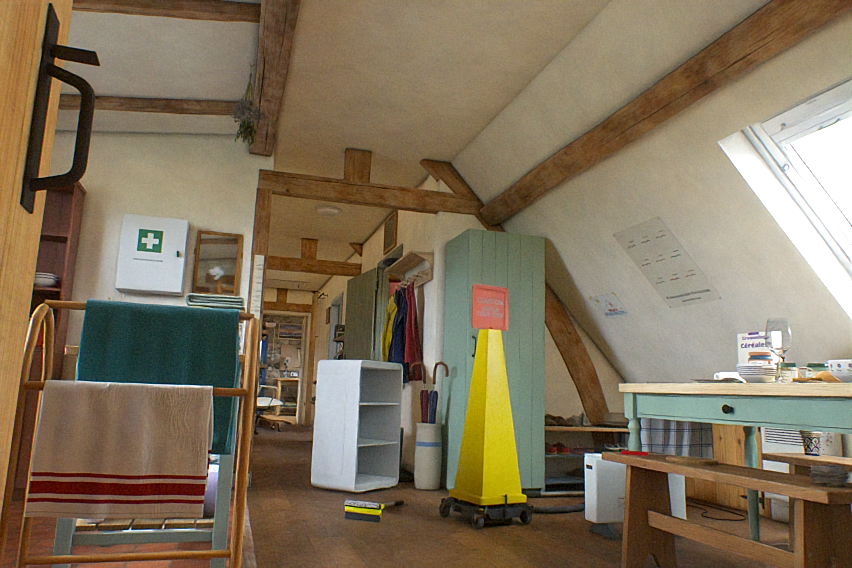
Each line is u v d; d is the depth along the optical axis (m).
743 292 3.478
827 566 1.812
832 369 1.967
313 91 3.892
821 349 3.316
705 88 2.743
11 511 3.199
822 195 2.961
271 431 9.508
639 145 3.353
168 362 1.710
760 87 2.626
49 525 2.923
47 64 0.674
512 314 4.418
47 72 0.675
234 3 2.960
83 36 3.138
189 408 1.620
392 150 4.801
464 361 4.306
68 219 4.123
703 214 3.327
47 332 1.704
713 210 3.256
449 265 4.779
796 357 3.494
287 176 4.610
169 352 1.715
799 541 1.812
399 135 4.515
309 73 3.671
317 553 2.595
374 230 7.228
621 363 5.024
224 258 4.380
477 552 2.705
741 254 3.307
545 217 4.487
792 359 3.528
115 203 4.248
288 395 15.145
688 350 4.222
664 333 4.305
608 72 3.190
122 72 3.522
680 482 3.257
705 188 3.202
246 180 4.526
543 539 2.995
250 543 2.711
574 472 4.727
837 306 3.056
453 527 3.190
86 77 3.541
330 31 3.231
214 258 4.360
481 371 3.472
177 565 2.354
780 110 2.625
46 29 0.666
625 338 4.732
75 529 1.895
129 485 1.545
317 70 3.633
